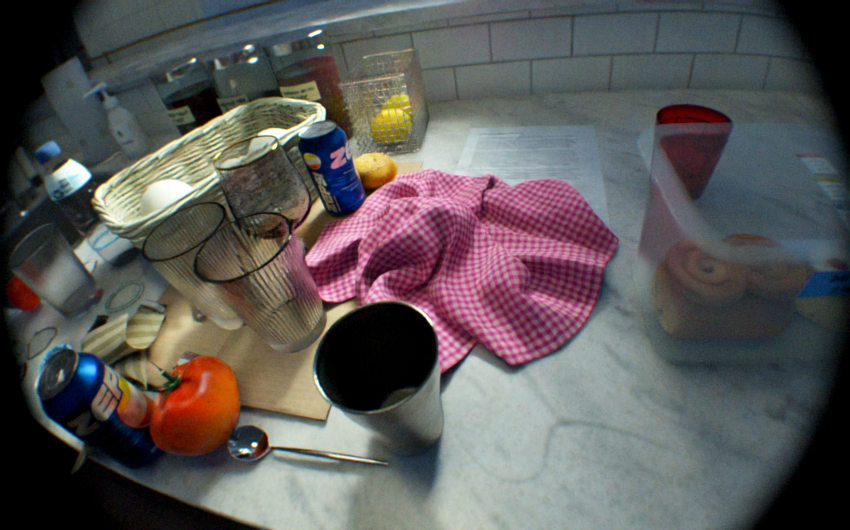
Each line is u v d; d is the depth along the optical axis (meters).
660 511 0.223
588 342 0.328
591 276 0.354
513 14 0.652
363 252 0.428
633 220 0.432
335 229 0.492
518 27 0.666
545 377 0.312
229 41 0.793
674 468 0.241
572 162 0.540
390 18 0.683
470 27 0.682
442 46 0.716
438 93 0.784
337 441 0.299
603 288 0.368
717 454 0.240
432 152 0.631
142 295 0.480
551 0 0.611
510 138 0.622
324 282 0.429
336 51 0.760
